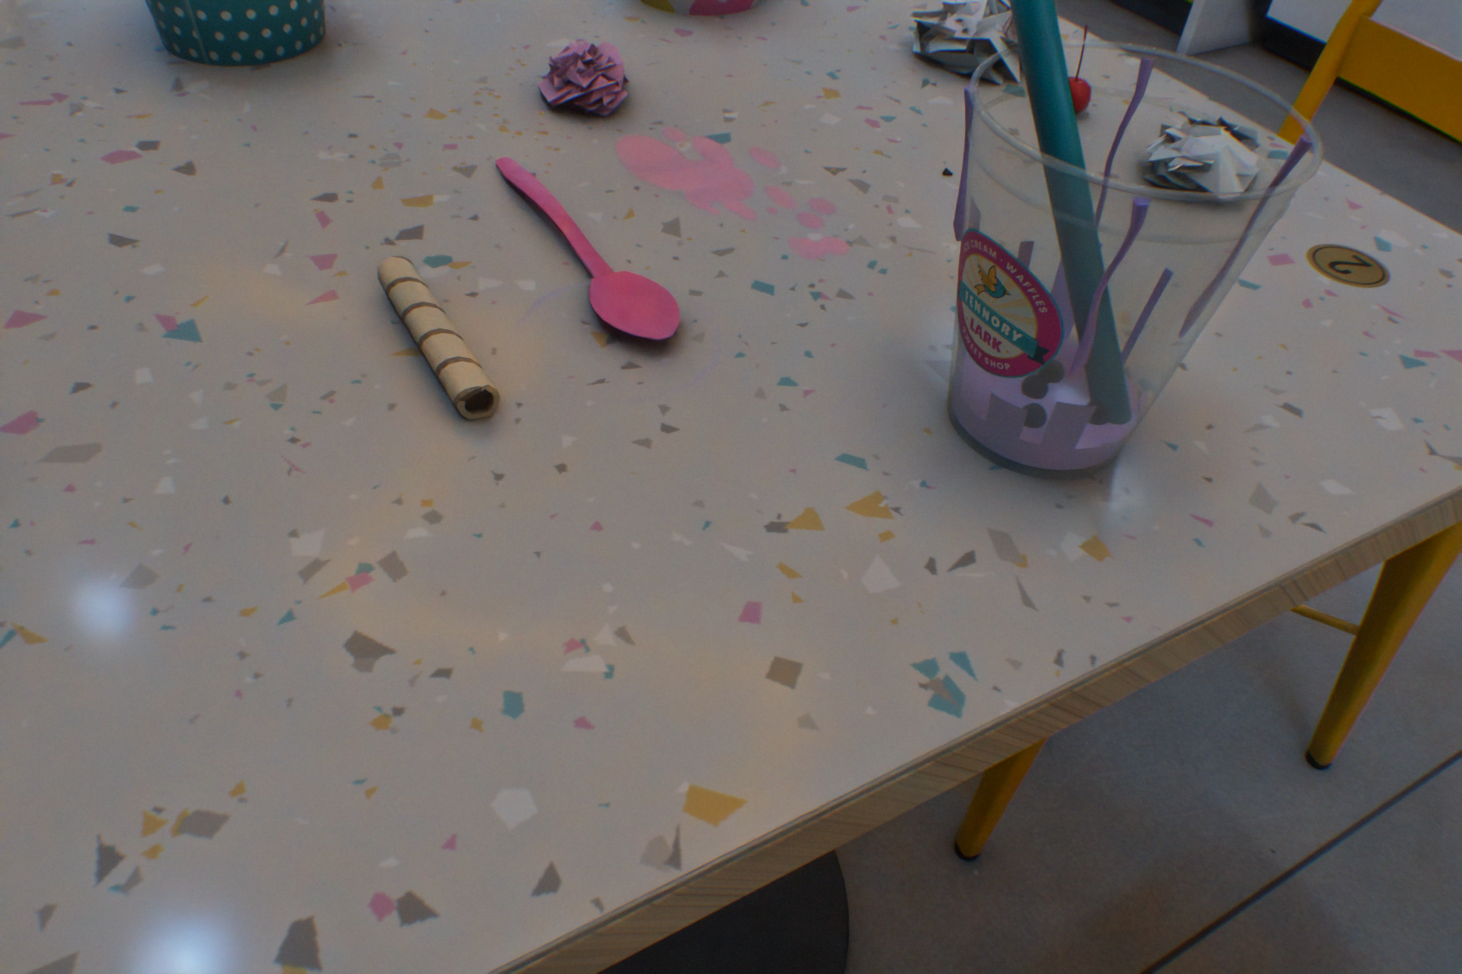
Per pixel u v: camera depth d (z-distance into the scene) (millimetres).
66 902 235
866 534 331
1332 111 2424
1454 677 1279
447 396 364
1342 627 1053
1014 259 302
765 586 313
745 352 393
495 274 417
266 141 479
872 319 413
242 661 283
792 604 309
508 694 281
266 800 255
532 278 417
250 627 291
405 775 262
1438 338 431
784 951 967
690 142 505
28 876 239
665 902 252
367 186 457
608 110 514
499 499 331
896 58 592
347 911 238
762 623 303
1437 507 367
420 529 320
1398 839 1119
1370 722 1223
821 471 350
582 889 245
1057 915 1035
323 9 553
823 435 363
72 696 272
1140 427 377
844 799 267
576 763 268
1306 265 464
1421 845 1116
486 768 265
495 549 316
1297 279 455
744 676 290
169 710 271
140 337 375
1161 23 2717
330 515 322
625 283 410
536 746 271
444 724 273
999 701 290
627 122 515
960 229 337
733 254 439
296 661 284
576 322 399
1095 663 301
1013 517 341
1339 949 1031
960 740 281
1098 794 1133
